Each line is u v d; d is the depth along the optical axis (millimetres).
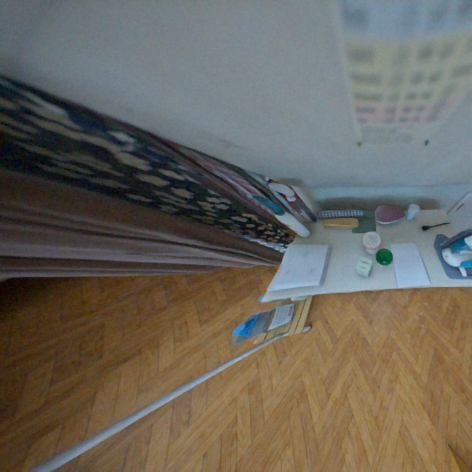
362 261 454
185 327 1085
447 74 178
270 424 839
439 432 828
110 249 422
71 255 428
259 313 779
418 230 692
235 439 833
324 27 143
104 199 324
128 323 1129
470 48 163
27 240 374
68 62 239
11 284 1310
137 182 432
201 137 338
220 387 918
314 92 190
